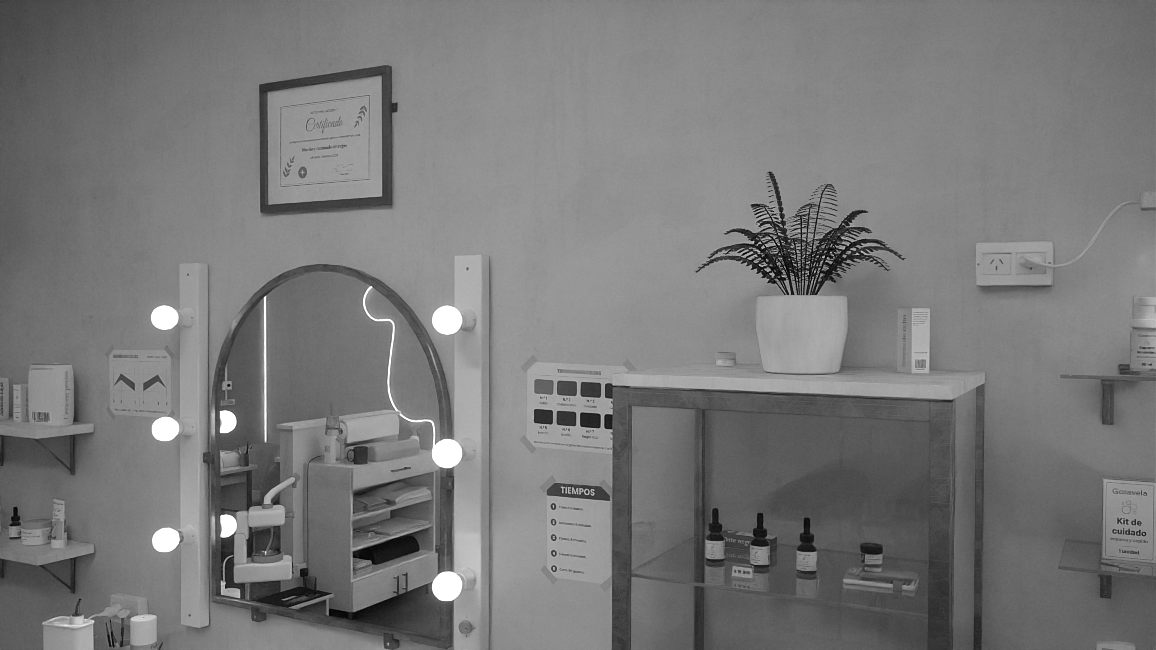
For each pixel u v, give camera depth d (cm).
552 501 209.5
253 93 249.0
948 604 136.6
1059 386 163.5
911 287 174.4
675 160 195.2
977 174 169.0
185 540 254.0
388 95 227.0
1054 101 163.2
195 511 256.0
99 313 278.4
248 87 249.8
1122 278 158.9
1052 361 163.9
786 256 166.0
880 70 176.3
